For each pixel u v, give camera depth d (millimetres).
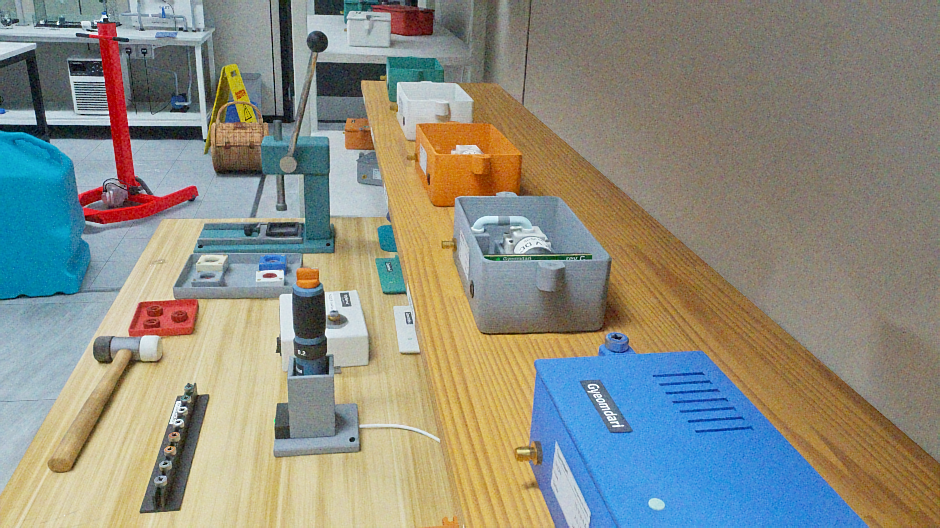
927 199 442
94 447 886
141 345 1049
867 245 493
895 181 467
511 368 509
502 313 545
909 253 457
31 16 5785
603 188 908
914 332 454
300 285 842
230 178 4906
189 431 916
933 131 437
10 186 3010
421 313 578
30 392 2564
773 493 305
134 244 3806
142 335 1125
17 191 3025
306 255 1450
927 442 446
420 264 666
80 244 3511
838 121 518
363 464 881
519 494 392
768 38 599
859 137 498
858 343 503
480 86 1525
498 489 395
